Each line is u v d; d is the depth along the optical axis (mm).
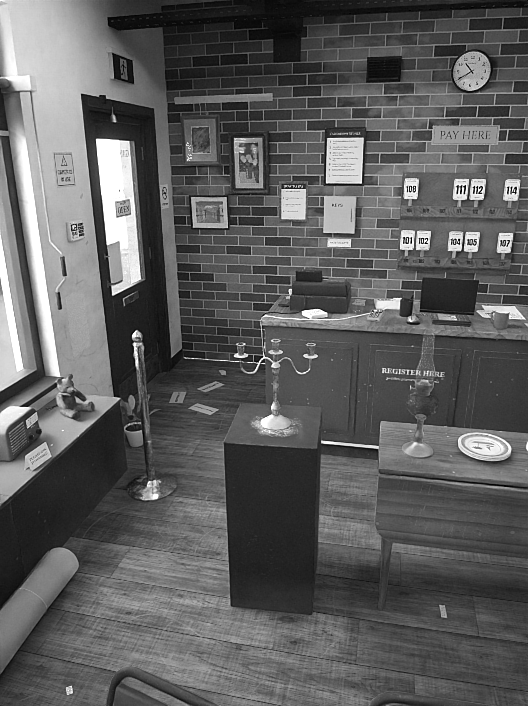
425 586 2414
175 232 4868
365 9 3141
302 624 2223
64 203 3169
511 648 2088
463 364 3092
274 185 4539
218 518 2901
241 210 4671
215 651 2100
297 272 3385
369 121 4212
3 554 2240
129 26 3472
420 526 2042
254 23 4147
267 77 4262
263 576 2231
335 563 2565
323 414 3382
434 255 4439
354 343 3185
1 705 1874
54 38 2944
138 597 2369
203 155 4558
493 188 4170
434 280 3229
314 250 4653
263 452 2025
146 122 4204
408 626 2205
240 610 2297
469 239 4295
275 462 2033
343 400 3320
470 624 2206
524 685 1932
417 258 4431
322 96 4223
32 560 2443
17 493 2293
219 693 1928
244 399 4351
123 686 1124
